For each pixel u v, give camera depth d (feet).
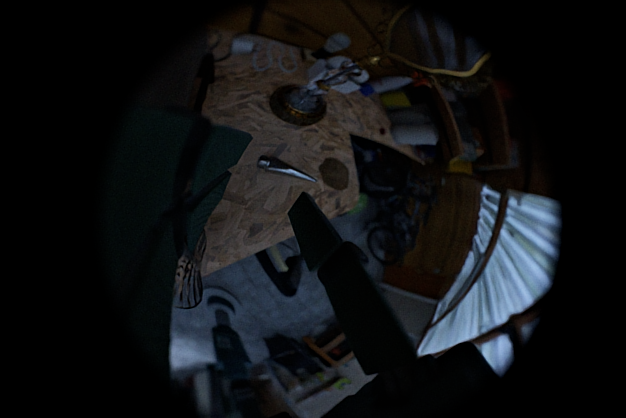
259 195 0.522
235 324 2.614
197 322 1.221
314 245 0.253
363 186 5.603
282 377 2.129
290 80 0.394
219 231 0.408
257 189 0.510
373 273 9.087
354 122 0.849
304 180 0.662
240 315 2.757
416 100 1.092
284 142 0.542
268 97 0.380
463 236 3.920
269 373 2.202
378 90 0.933
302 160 0.631
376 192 4.013
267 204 0.555
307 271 4.806
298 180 0.639
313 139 0.646
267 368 2.558
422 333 3.760
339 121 0.744
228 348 0.741
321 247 0.239
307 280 4.869
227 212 0.429
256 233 0.536
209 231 0.371
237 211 0.462
